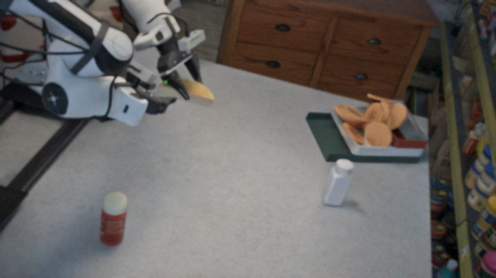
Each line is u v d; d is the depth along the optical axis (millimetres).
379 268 1617
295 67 3135
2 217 1457
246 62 3104
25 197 1527
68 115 1238
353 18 2971
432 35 3985
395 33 3035
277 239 1634
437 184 2822
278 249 1605
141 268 1469
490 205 2120
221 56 3241
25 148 1742
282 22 2971
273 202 1752
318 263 1591
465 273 2086
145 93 1400
